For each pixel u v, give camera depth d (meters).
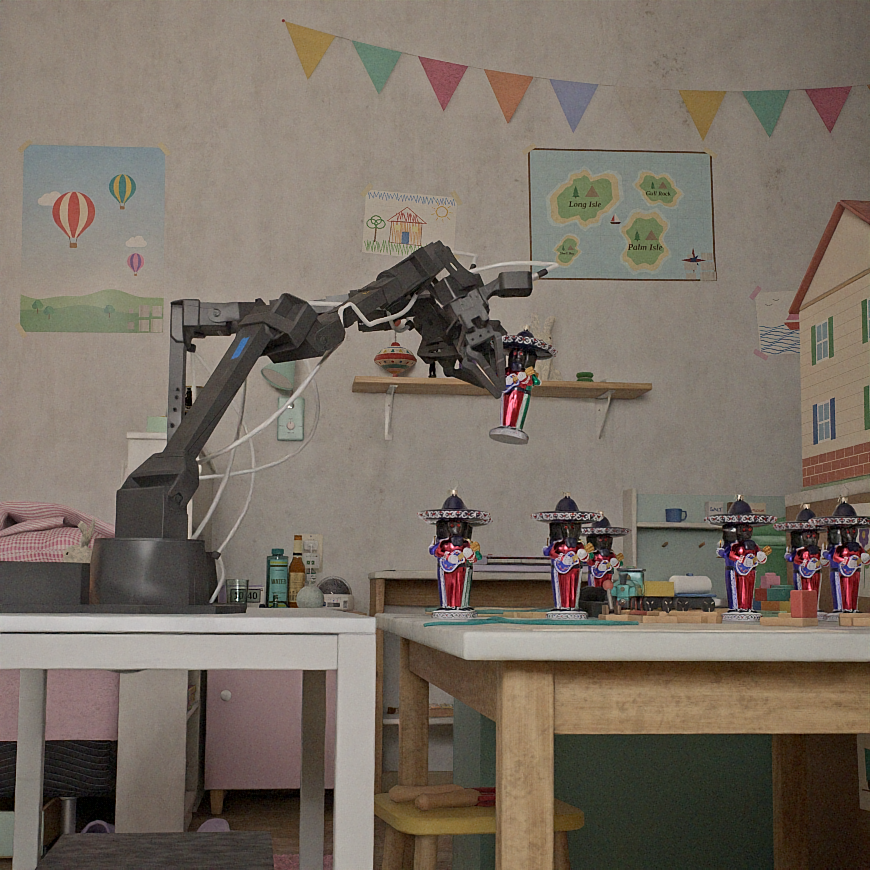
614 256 4.679
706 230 4.723
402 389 4.464
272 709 3.994
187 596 1.573
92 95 4.555
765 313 4.713
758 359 4.694
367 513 4.502
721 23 4.811
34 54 4.550
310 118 4.623
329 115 4.631
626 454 4.612
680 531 4.570
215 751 3.965
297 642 1.398
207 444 4.472
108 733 3.391
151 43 4.594
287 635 1.399
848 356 2.413
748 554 1.871
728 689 1.271
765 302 4.717
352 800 1.386
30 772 2.215
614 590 1.806
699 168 4.744
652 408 4.638
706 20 4.806
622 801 2.612
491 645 1.199
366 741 1.394
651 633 1.217
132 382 4.469
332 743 4.001
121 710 3.397
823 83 4.826
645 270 4.685
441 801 1.987
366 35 4.674
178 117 4.577
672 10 4.797
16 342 4.444
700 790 2.630
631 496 4.452
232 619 1.390
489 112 4.690
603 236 4.682
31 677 2.231
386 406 4.540
